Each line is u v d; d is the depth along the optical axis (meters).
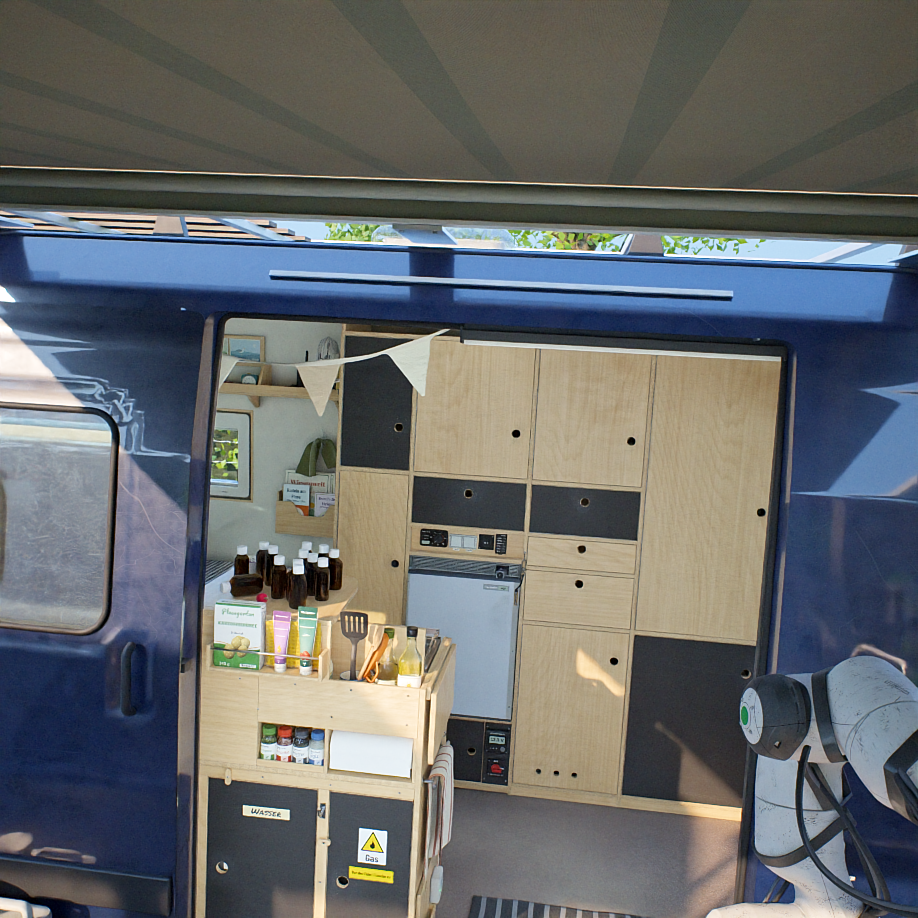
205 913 2.526
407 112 1.123
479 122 1.168
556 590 3.474
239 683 2.435
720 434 3.331
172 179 2.156
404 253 2.323
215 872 2.507
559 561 3.460
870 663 1.048
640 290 2.199
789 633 2.112
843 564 2.092
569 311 2.205
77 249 2.418
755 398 3.301
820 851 1.164
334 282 2.298
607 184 2.075
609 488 3.405
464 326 2.316
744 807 2.305
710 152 1.369
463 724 3.581
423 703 2.375
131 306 2.337
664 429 3.355
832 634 2.100
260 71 0.921
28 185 2.221
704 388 3.321
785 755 1.111
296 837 2.464
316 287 2.294
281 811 2.461
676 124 1.106
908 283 2.163
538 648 3.508
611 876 3.064
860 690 1.015
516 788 3.584
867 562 2.085
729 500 3.353
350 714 2.404
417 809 2.410
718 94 0.910
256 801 2.468
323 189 2.114
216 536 4.228
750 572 3.372
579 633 3.481
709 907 2.920
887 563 2.080
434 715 2.395
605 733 3.511
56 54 0.880
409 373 2.438
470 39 0.744
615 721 3.501
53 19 0.749
